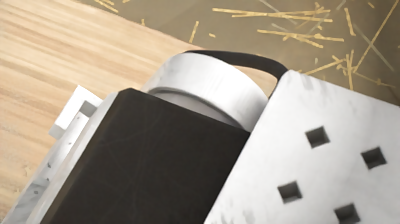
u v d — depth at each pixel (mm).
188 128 171
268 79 388
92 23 396
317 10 1378
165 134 171
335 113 161
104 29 395
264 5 1379
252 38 1357
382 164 159
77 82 385
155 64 389
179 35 1355
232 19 1368
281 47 1353
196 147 169
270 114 164
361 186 154
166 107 174
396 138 157
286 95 165
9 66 386
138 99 176
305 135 160
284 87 166
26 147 373
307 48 1353
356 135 158
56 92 383
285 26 1366
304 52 1351
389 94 1329
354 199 153
